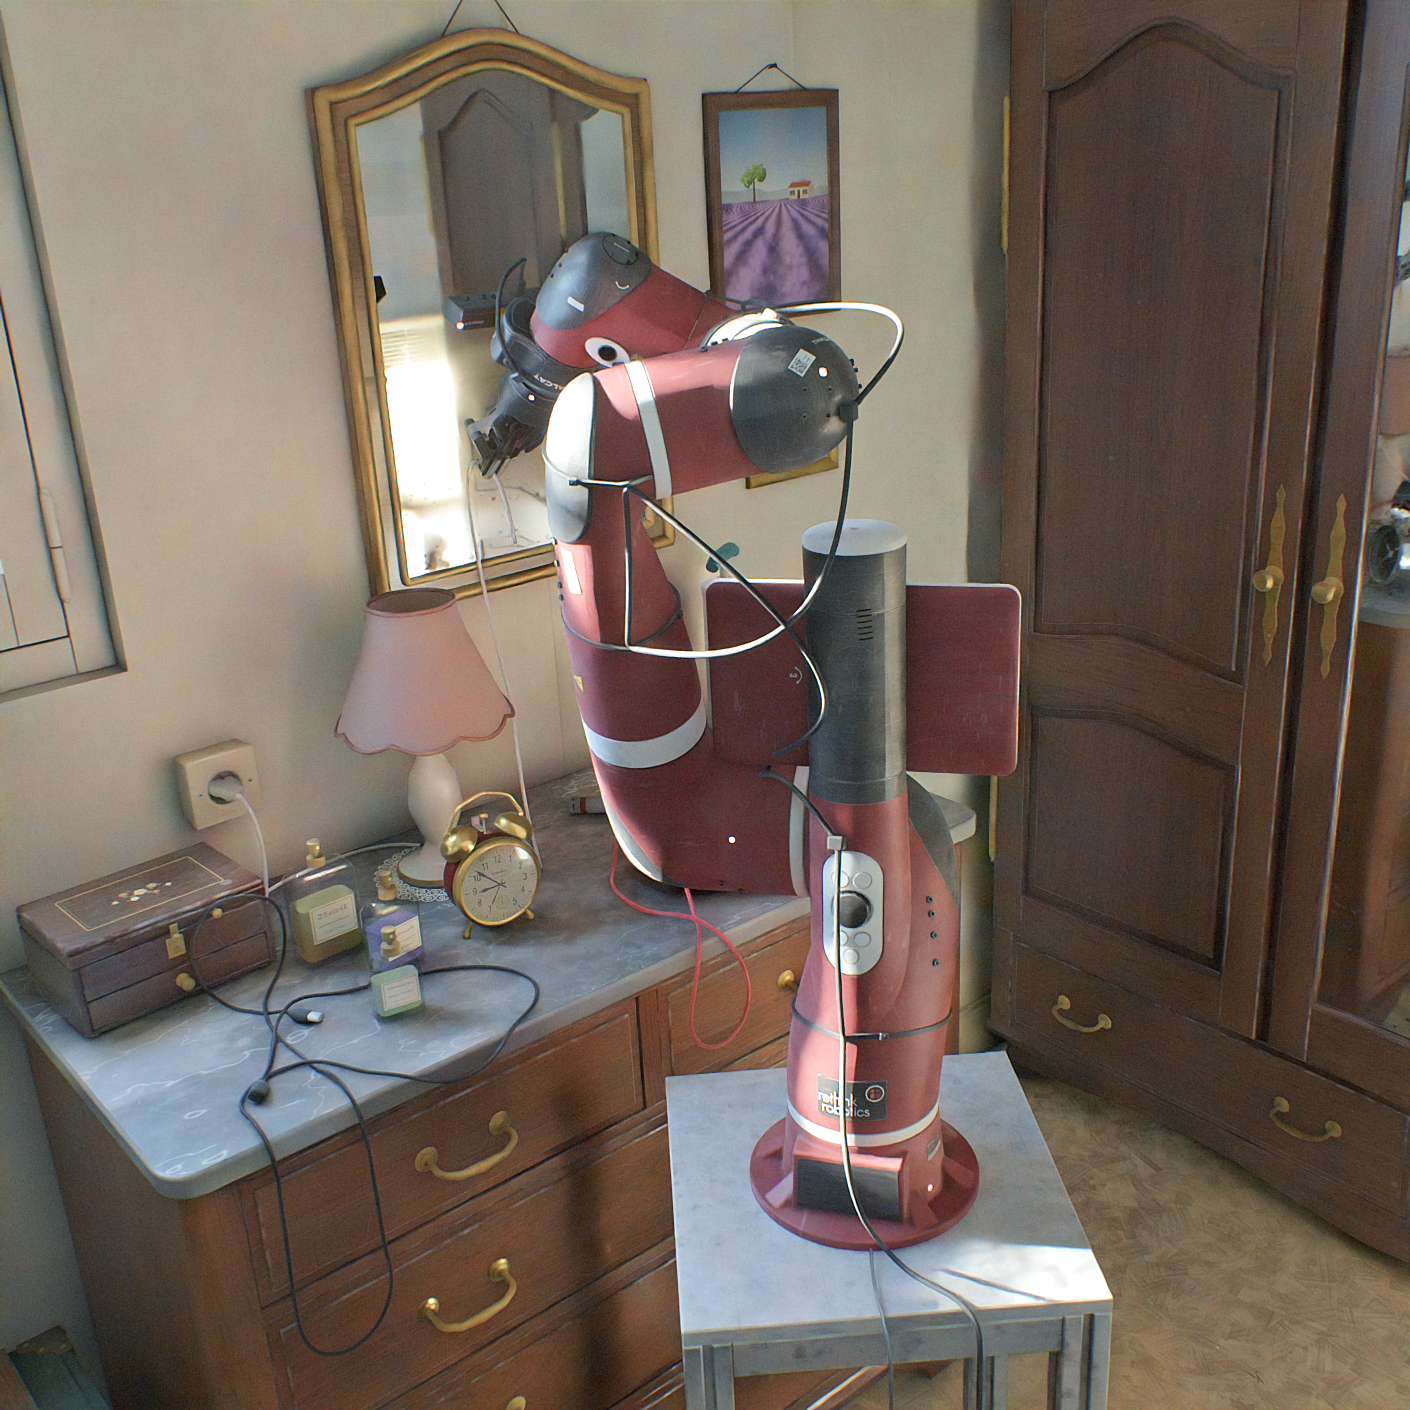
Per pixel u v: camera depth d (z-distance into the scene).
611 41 1.888
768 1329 1.241
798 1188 1.345
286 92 1.648
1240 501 2.127
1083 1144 2.656
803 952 1.784
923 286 2.341
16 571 1.613
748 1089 1.545
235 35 1.599
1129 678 2.353
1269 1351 2.195
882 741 1.221
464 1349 1.597
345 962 1.645
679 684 1.271
